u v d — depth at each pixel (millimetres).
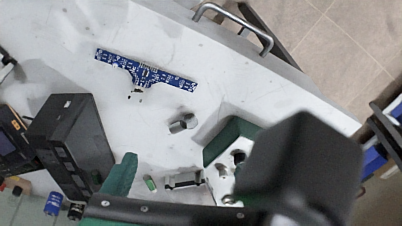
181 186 410
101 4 234
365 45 1128
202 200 440
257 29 338
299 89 318
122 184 155
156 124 350
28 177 447
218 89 314
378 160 1506
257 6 1004
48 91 304
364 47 1136
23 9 227
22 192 468
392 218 1438
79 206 492
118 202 117
